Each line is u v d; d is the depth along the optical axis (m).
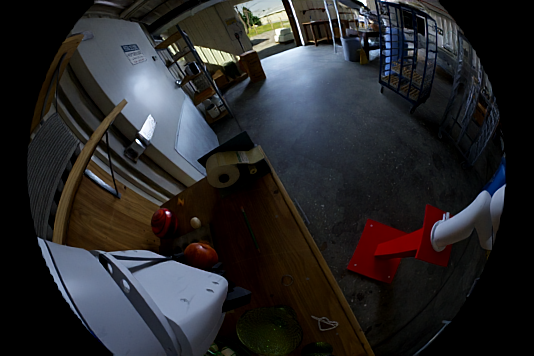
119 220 0.348
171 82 1.254
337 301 0.243
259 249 0.388
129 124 0.505
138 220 0.446
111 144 0.426
